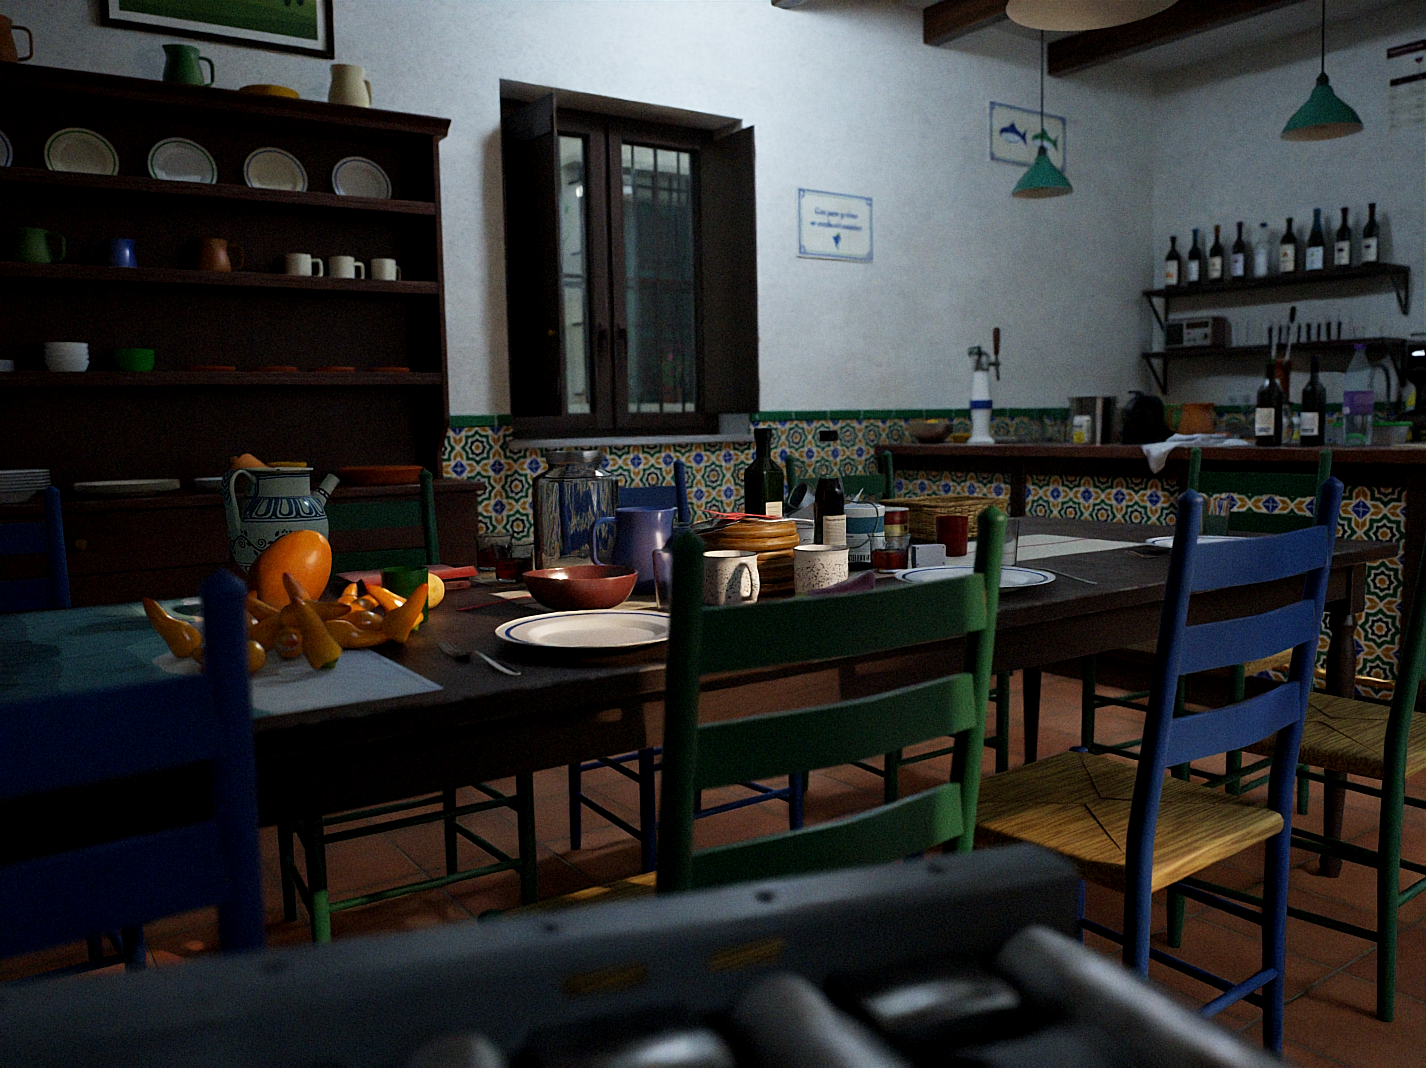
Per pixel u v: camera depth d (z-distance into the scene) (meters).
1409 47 5.050
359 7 3.688
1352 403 3.453
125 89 3.094
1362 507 3.393
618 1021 0.510
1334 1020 1.839
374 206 3.539
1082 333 5.950
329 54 3.629
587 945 0.516
